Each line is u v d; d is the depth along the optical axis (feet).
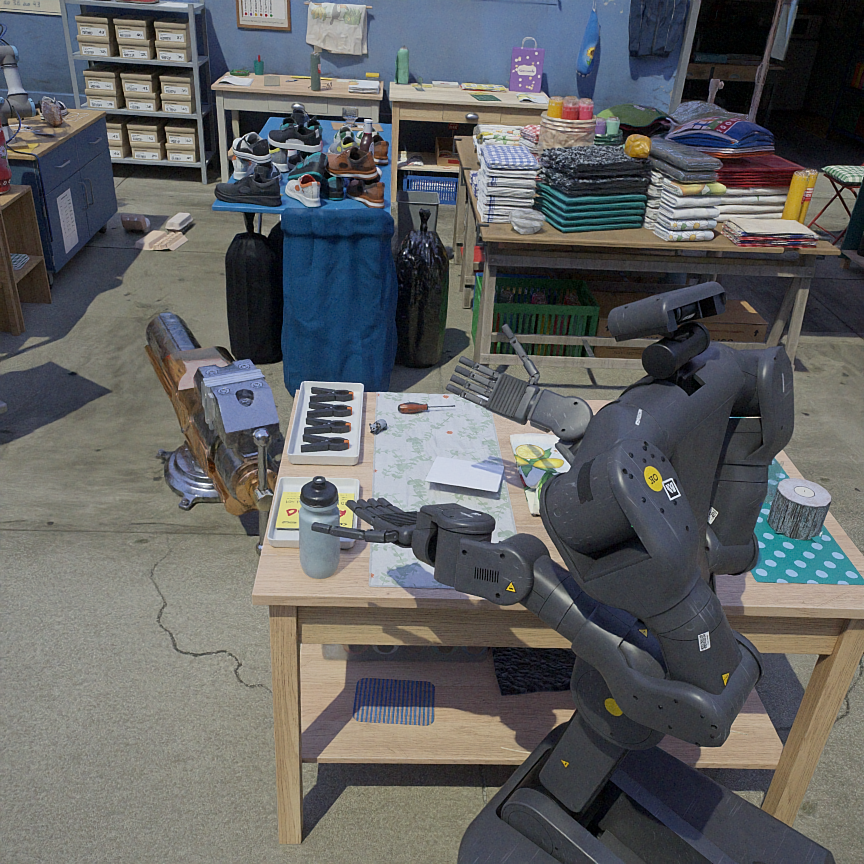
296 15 21.366
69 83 21.983
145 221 17.983
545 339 13.261
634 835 5.289
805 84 35.816
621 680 3.499
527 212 11.654
